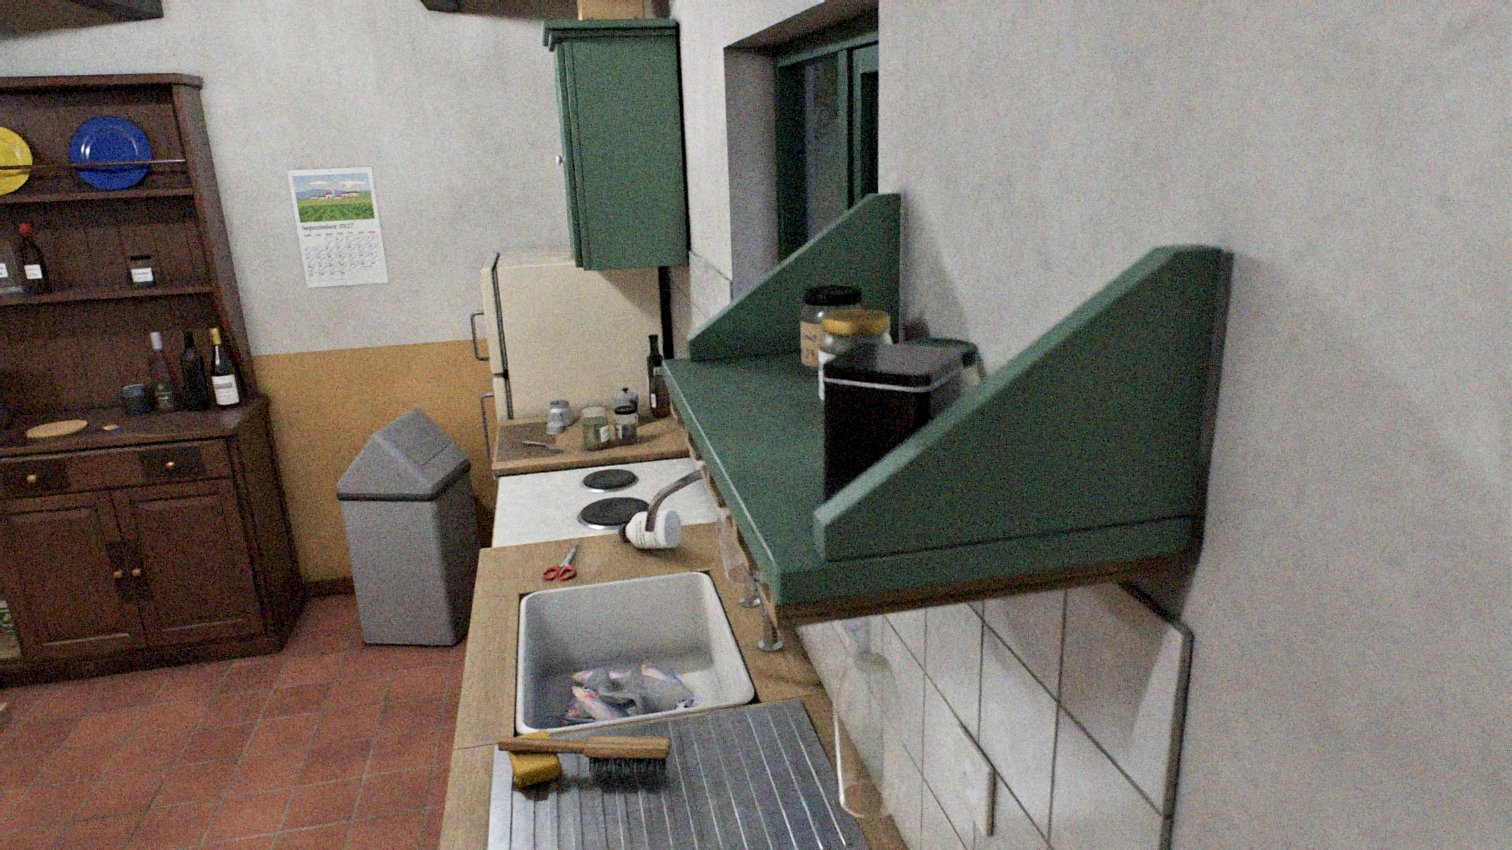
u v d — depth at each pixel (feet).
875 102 5.195
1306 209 1.712
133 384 11.959
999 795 3.210
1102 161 2.318
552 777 4.709
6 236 11.217
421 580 11.575
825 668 5.406
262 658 11.766
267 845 8.631
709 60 7.267
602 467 9.440
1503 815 1.449
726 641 6.094
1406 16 1.481
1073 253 2.486
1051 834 2.863
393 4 11.464
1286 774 1.899
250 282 12.005
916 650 3.882
